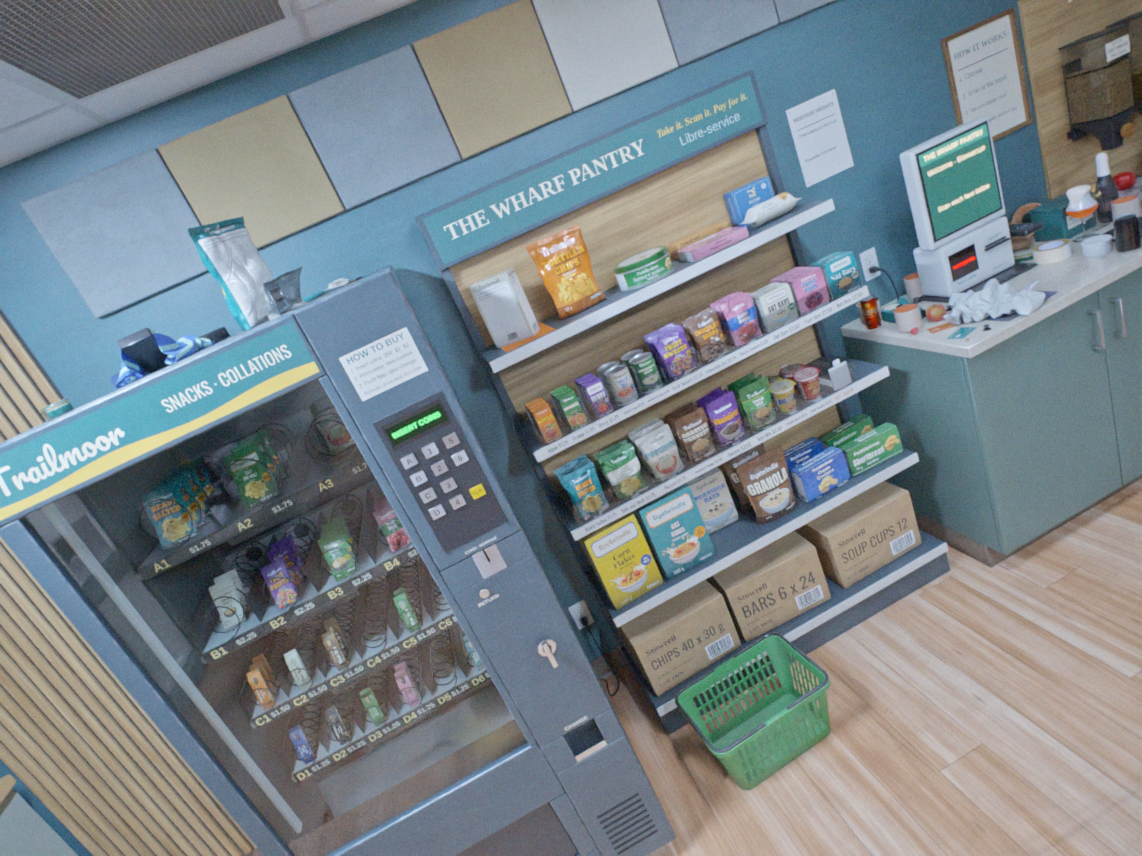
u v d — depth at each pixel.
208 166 1.888
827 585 2.444
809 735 2.009
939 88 2.442
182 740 1.427
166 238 1.904
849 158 2.412
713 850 1.870
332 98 1.926
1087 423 2.227
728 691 2.185
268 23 1.635
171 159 1.861
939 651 2.159
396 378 1.358
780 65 2.268
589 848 1.792
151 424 1.260
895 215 2.522
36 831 2.116
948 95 2.458
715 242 2.065
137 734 2.234
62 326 1.911
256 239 1.965
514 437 2.346
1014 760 1.759
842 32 2.295
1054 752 1.736
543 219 2.110
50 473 1.236
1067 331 2.108
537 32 2.024
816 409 2.203
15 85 1.397
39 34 1.241
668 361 2.045
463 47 1.982
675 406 2.440
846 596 2.355
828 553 2.371
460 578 1.502
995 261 2.367
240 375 1.280
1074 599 2.127
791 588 2.326
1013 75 2.503
